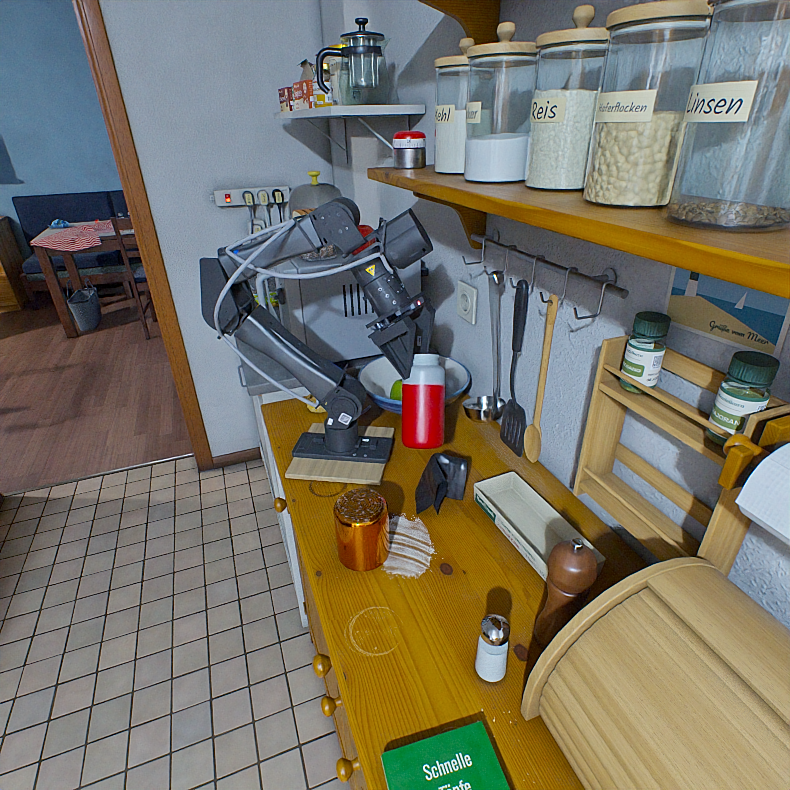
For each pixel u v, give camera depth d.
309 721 1.359
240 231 1.948
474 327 1.107
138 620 1.649
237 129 1.792
